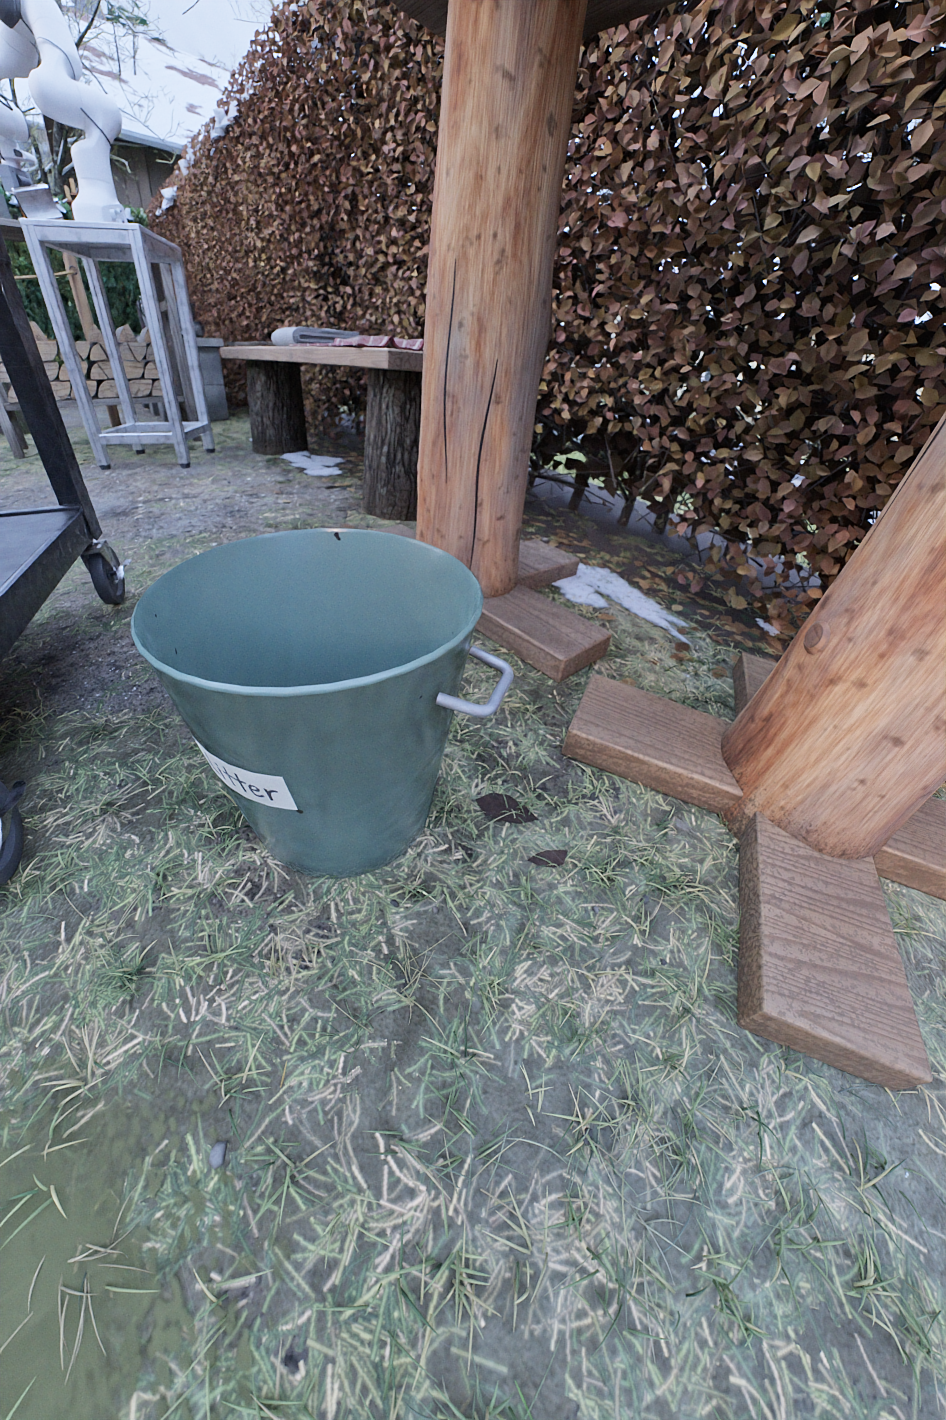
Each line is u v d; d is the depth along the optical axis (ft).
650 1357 0.665
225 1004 1.074
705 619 3.282
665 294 2.743
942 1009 1.206
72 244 4.219
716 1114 0.986
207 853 1.412
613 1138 0.925
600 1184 0.853
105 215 3.900
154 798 1.546
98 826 1.418
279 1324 0.655
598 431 4.486
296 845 1.242
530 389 2.138
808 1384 0.641
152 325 4.435
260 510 4.230
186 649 1.192
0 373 5.072
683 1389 0.635
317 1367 0.622
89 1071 0.897
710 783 1.722
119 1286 0.656
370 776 1.062
